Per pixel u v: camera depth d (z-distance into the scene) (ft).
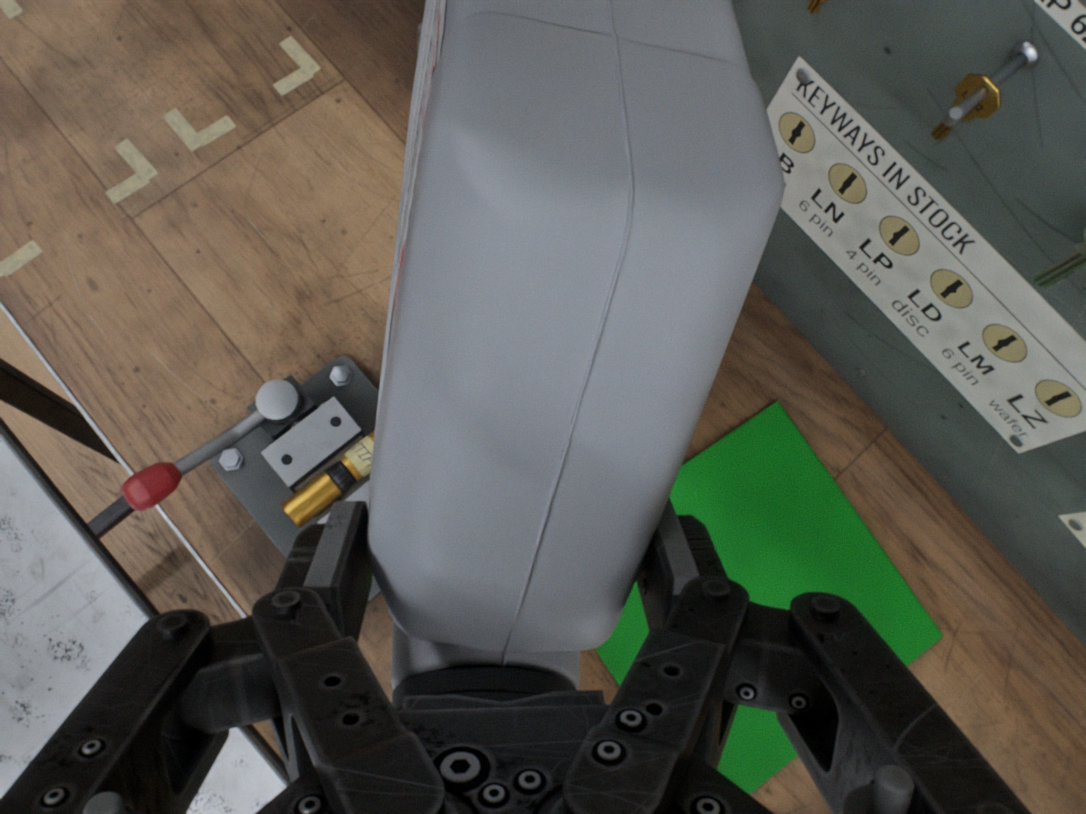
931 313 1.651
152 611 1.789
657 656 0.436
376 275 1.961
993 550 1.991
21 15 2.008
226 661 0.483
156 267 1.900
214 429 1.829
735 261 0.437
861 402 2.040
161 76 2.015
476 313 0.441
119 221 1.915
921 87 1.341
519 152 0.416
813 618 0.493
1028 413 1.615
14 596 1.690
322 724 0.391
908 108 1.387
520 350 0.450
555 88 0.451
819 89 1.506
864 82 1.423
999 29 1.176
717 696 0.446
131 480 1.484
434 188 0.442
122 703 0.427
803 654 0.485
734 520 1.915
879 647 0.467
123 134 1.967
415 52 2.118
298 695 0.409
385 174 2.026
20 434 4.463
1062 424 1.563
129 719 0.416
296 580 0.560
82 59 2.000
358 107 2.060
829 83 1.485
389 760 0.360
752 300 2.068
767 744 1.804
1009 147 1.285
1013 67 1.152
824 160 1.612
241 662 0.486
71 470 4.453
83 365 1.826
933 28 1.256
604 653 1.807
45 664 1.667
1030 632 1.953
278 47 2.073
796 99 1.566
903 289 1.670
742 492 1.933
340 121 2.045
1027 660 1.935
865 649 0.466
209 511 1.786
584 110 0.446
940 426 1.864
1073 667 1.945
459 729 0.416
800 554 1.915
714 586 0.515
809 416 2.013
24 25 2.003
